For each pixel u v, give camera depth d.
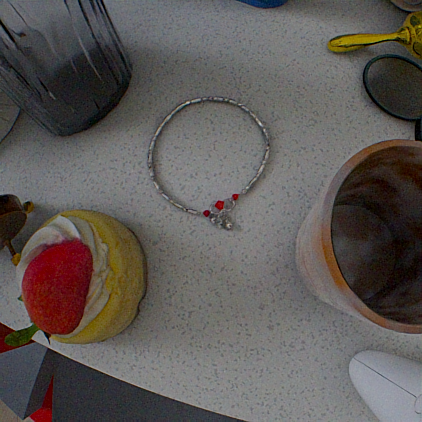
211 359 0.183
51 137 0.127
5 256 0.123
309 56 0.187
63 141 0.132
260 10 0.168
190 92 0.162
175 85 0.157
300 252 0.160
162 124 0.156
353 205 0.201
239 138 0.178
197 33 0.155
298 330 0.202
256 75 0.176
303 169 0.194
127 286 0.140
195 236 0.175
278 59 0.179
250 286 0.189
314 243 0.117
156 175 0.162
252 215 0.186
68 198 0.140
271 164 0.187
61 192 0.137
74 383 0.346
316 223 0.113
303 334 0.203
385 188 0.167
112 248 0.127
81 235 0.111
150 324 0.168
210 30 0.158
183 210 0.168
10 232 0.112
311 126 0.193
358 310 0.113
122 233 0.138
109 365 0.159
